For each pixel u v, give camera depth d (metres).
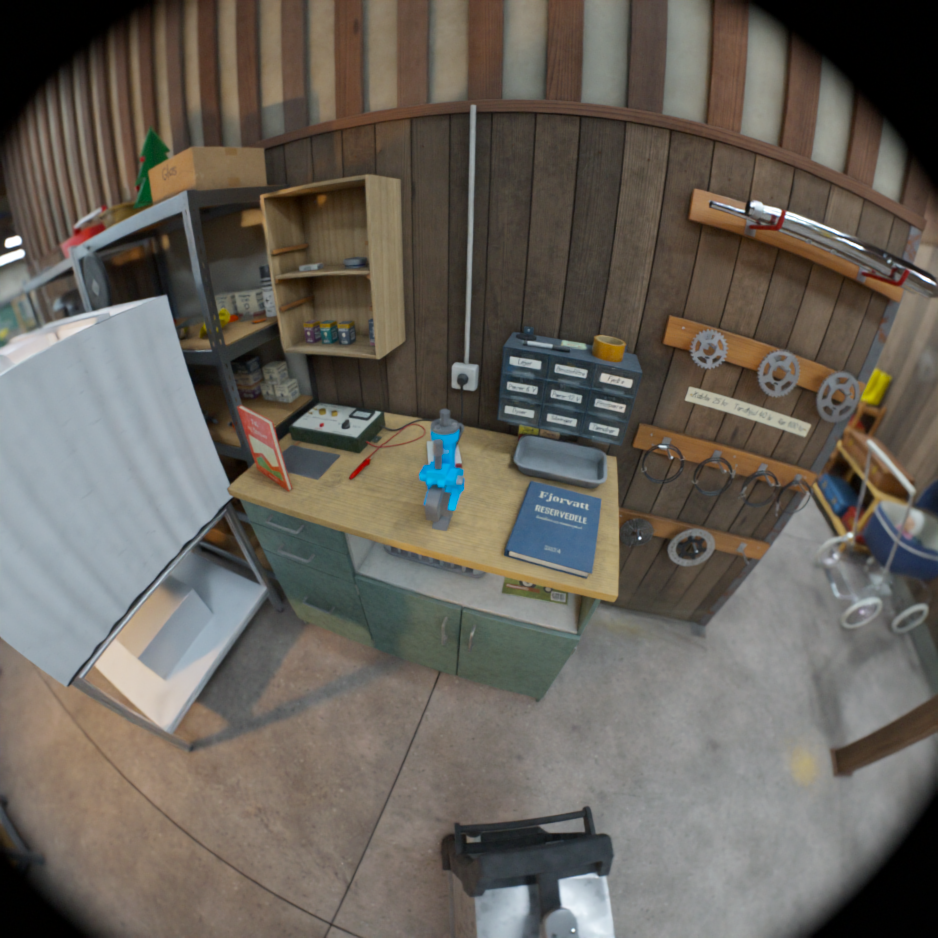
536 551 0.900
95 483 0.732
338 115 0.807
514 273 1.017
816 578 1.816
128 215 0.916
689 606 1.610
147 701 1.102
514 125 0.729
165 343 0.850
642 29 0.438
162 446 0.934
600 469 1.167
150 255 1.301
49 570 0.614
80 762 0.965
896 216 0.424
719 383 0.985
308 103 0.809
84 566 0.717
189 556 1.713
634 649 1.603
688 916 0.660
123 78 0.703
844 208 0.504
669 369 1.028
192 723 1.254
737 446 1.078
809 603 1.677
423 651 1.388
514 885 0.438
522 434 1.314
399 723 1.368
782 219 0.508
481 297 1.098
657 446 1.178
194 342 1.082
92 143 0.941
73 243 1.037
